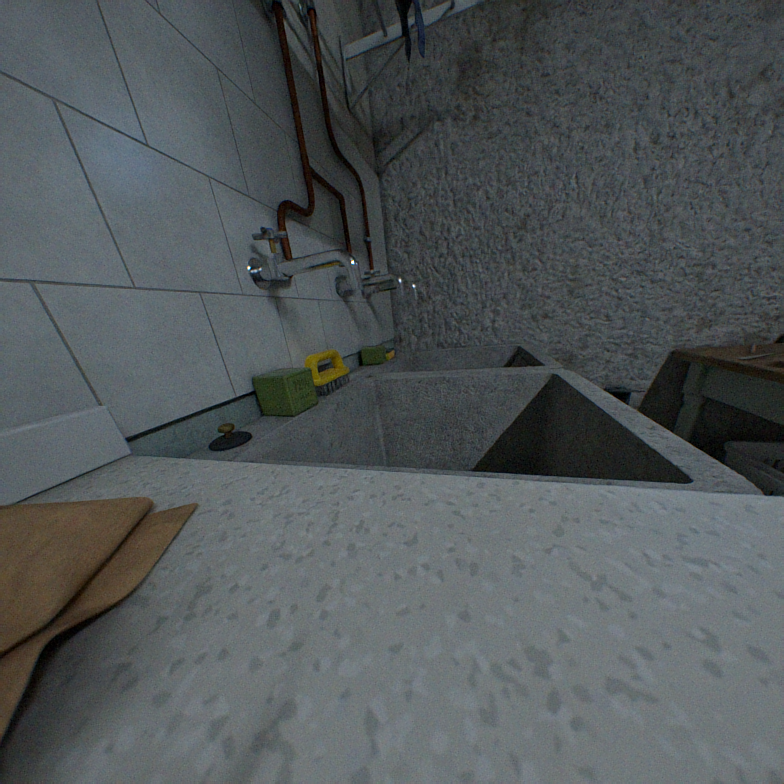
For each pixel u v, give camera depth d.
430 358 1.027
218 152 0.373
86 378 0.247
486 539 0.116
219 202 0.375
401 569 0.107
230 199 0.392
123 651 0.088
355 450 0.548
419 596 0.096
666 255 0.891
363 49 0.723
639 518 0.119
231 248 0.395
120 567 0.119
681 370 1.005
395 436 0.680
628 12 0.722
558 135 0.847
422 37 0.646
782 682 0.066
